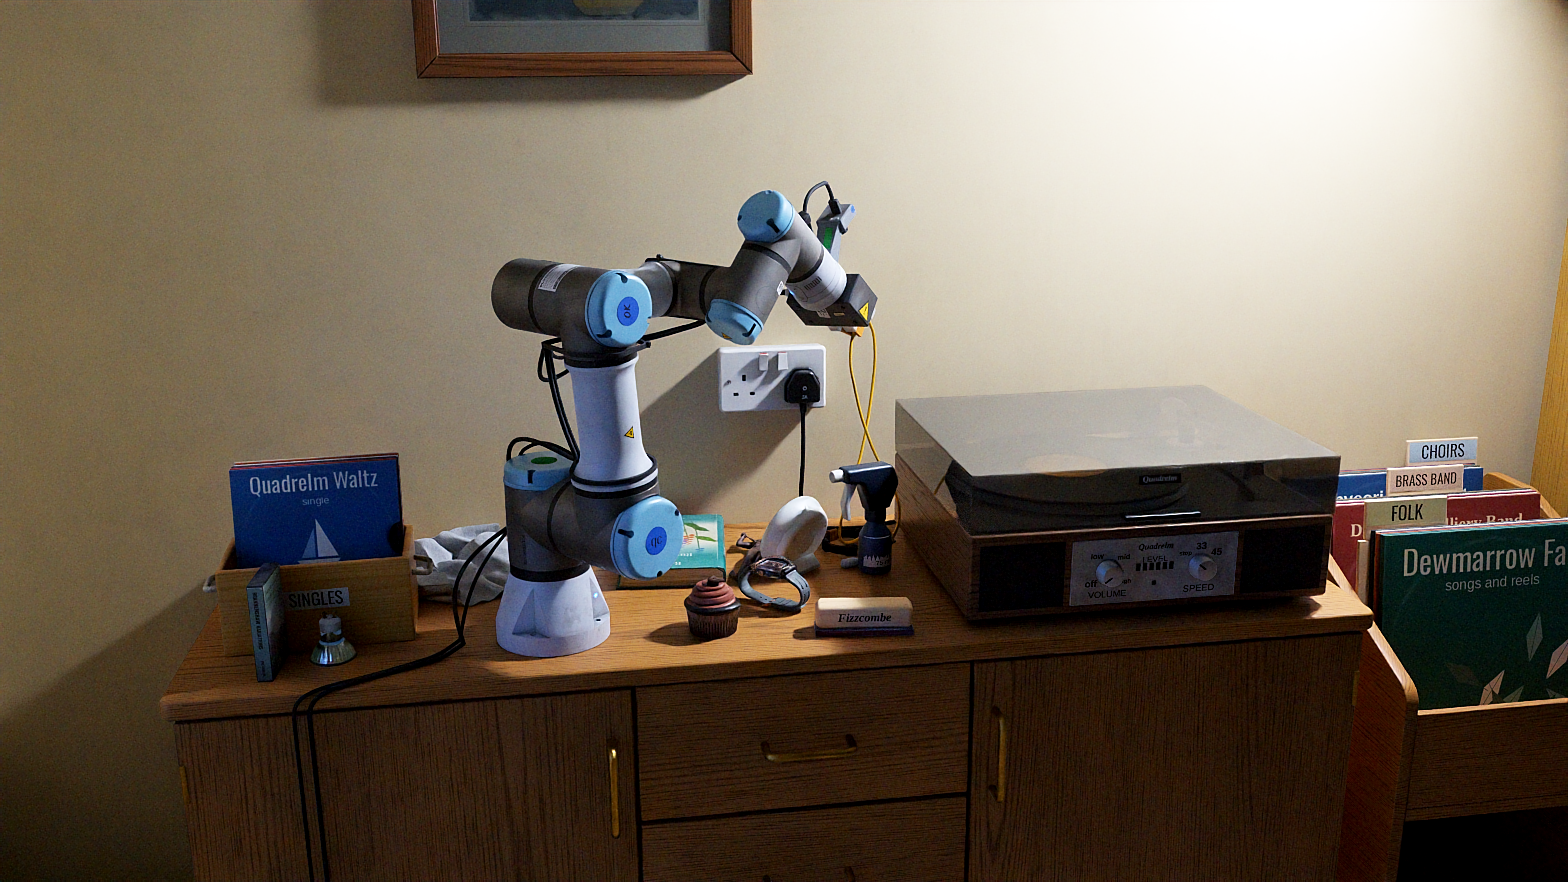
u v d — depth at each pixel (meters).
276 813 1.497
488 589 1.713
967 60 1.857
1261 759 1.678
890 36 1.833
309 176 1.764
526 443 1.899
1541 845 2.033
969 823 1.640
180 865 1.980
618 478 1.424
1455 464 2.109
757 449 1.953
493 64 1.743
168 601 1.878
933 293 1.934
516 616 1.543
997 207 1.916
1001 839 1.650
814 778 1.589
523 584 1.542
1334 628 1.640
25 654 1.866
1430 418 2.109
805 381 1.882
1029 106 1.886
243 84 1.724
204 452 1.834
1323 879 1.740
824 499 1.988
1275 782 1.690
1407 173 1.998
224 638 1.540
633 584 1.734
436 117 1.770
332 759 1.491
